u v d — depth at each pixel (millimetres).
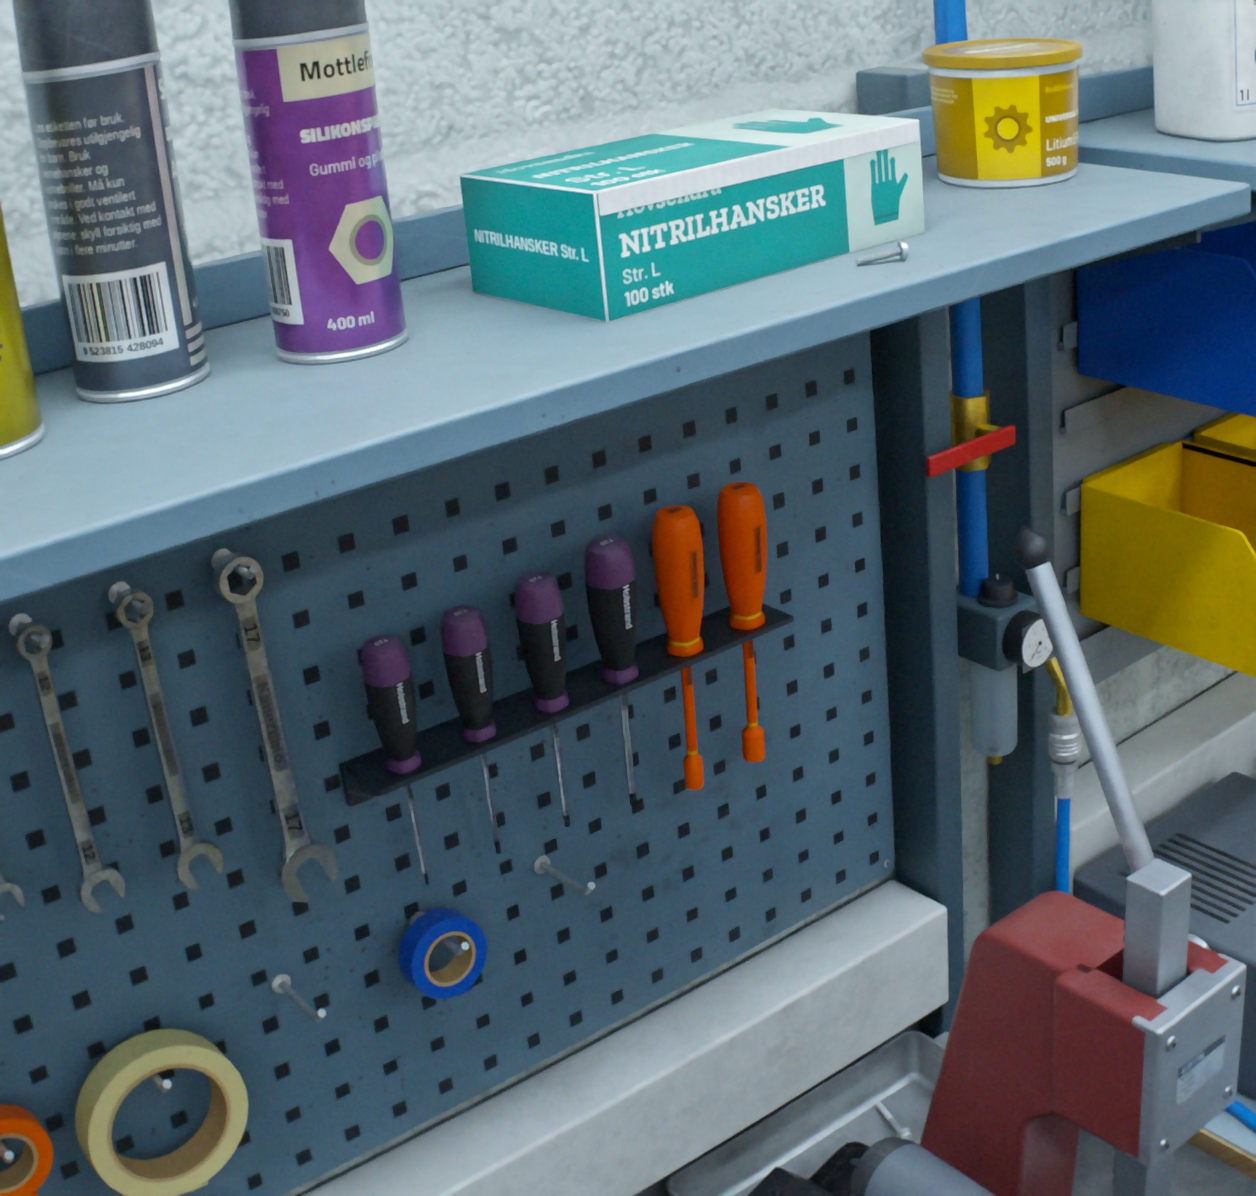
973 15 1311
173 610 963
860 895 1436
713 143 924
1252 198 1145
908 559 1331
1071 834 1490
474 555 1089
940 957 1403
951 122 1081
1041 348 1346
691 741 1199
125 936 981
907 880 1439
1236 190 1033
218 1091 1005
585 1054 1250
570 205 830
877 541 1323
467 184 896
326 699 1040
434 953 1131
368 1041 1110
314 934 1067
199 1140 1007
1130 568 1456
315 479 675
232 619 989
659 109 1140
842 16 1226
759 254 890
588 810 1192
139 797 971
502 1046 1186
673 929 1269
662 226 844
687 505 1194
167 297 772
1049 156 1072
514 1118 1184
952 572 1331
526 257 871
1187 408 1579
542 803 1164
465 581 1089
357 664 1050
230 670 994
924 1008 1405
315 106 769
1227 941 1355
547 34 1073
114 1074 951
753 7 1173
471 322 859
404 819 1094
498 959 1167
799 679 1299
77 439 726
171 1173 983
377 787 1022
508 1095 1209
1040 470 1376
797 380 1236
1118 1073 989
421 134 1031
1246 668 1380
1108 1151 1334
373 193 798
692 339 792
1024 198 1043
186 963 1011
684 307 850
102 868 931
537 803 1162
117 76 734
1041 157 1070
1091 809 1516
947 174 1100
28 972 944
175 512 639
